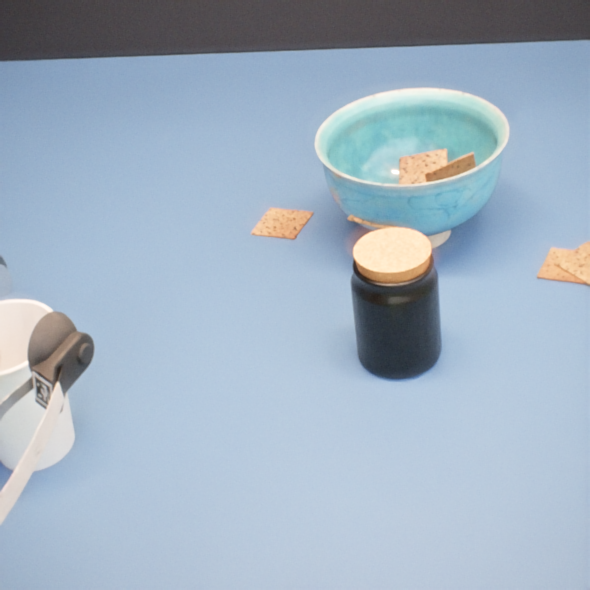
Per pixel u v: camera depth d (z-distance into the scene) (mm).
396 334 836
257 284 995
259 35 1397
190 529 766
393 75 1310
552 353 872
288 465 805
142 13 1405
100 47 1446
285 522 761
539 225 1020
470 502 757
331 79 1321
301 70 1351
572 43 1325
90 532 774
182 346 934
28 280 1043
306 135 1213
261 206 1103
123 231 1095
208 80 1358
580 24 1318
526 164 1110
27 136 1290
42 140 1277
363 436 821
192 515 776
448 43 1361
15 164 1237
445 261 990
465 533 735
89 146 1252
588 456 779
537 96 1225
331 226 1059
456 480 775
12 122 1325
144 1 1394
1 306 824
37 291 1026
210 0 1378
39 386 572
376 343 848
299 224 1064
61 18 1429
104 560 752
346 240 1036
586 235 998
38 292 1025
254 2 1370
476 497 760
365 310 835
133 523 777
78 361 590
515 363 868
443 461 791
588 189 1060
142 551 755
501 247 998
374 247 835
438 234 1002
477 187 929
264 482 794
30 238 1104
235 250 1044
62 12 1423
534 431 805
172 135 1250
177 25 1407
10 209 1156
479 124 1006
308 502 774
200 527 766
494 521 741
